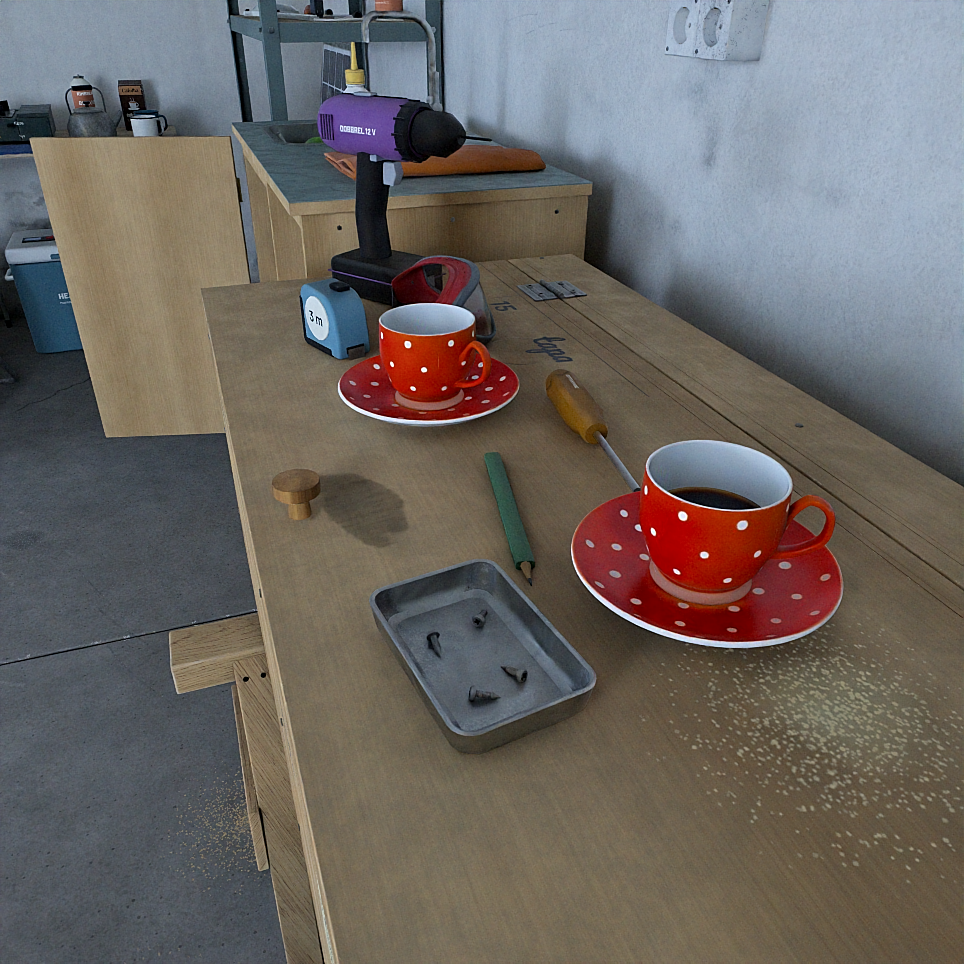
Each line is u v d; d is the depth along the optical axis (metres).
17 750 1.412
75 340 2.980
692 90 1.066
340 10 2.891
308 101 3.288
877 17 0.778
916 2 0.736
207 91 3.152
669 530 0.441
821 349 0.923
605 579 0.476
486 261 1.190
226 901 1.179
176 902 1.177
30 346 3.040
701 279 1.117
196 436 2.426
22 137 2.689
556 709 0.386
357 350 0.800
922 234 0.771
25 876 1.210
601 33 1.256
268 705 1.013
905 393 0.821
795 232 0.931
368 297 0.950
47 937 1.132
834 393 0.915
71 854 1.242
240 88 2.578
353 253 0.967
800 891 0.325
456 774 0.373
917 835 0.347
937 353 0.778
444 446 0.647
